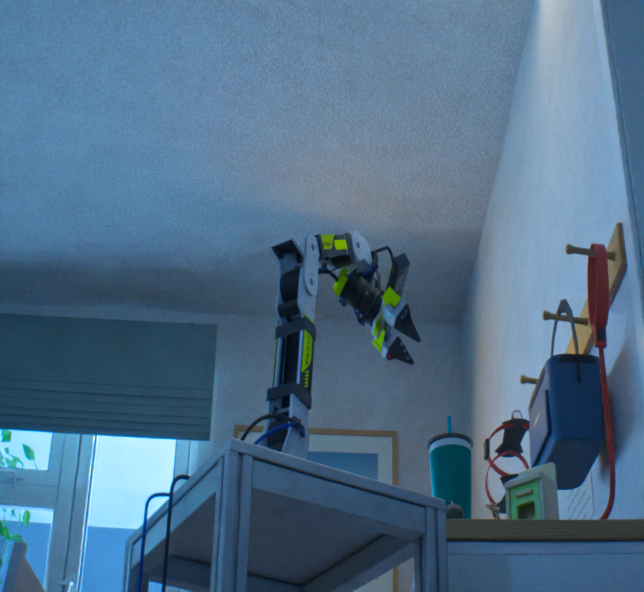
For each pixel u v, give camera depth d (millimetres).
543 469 1876
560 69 2588
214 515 1479
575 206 2397
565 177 2506
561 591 1667
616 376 2013
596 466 2135
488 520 1705
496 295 3469
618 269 1970
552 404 1986
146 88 3215
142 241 3867
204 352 4101
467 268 4018
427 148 3453
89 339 4083
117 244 3882
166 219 3759
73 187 3606
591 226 2245
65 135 3386
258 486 1402
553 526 1708
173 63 3130
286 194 3646
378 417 4123
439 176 3570
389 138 3412
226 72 3164
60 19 2977
